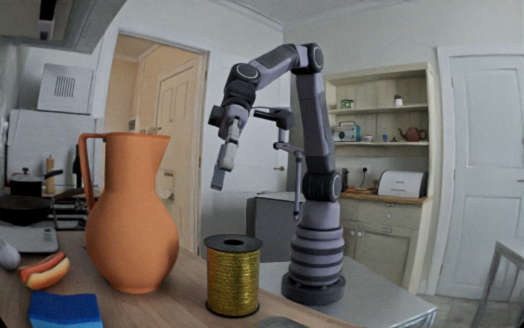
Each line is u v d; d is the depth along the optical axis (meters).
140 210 0.358
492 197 1.591
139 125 3.960
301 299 0.725
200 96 2.534
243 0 2.620
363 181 2.434
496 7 1.454
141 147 0.374
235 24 2.744
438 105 1.979
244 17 2.828
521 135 1.410
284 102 2.868
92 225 0.334
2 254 0.264
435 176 1.983
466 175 1.780
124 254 0.322
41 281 0.260
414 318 0.571
